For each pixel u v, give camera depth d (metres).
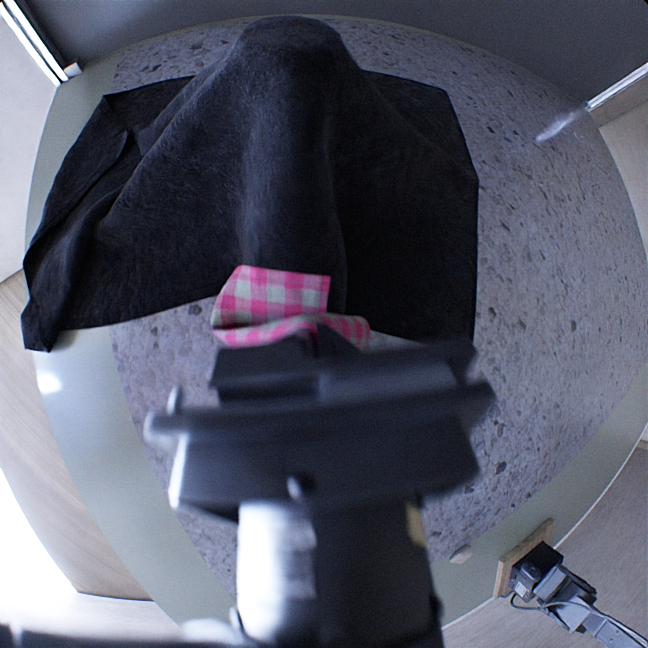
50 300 0.187
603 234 0.378
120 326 0.218
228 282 0.185
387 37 0.286
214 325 0.186
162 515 0.219
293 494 0.051
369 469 0.054
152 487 0.219
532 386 0.307
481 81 0.321
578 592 0.152
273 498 0.050
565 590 0.176
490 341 0.291
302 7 0.245
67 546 0.720
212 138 0.139
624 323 0.390
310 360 0.076
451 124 0.290
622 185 0.452
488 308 0.291
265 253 0.163
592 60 0.241
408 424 0.061
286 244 0.160
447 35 0.314
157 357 0.225
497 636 0.396
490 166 0.304
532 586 0.231
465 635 0.462
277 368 0.075
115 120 0.203
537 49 0.288
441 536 0.277
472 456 0.053
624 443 0.410
